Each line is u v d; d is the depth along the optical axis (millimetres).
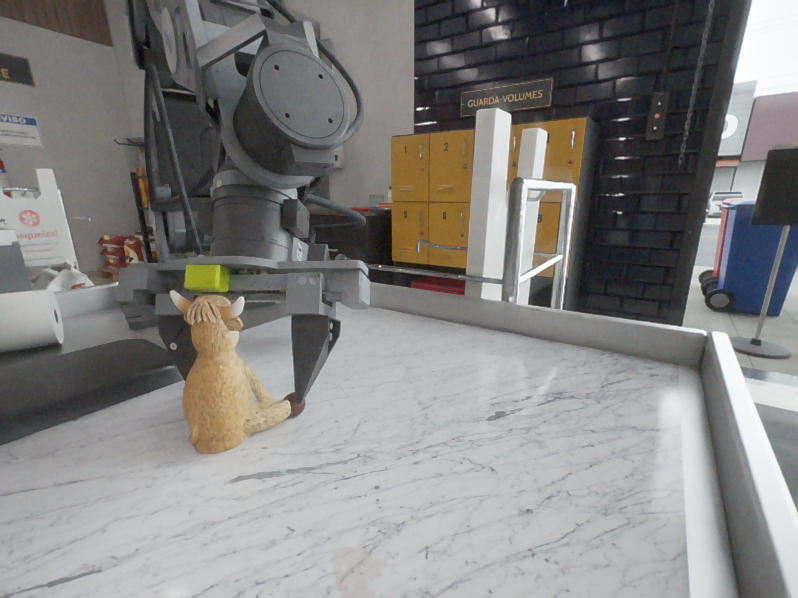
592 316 415
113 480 228
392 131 3003
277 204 270
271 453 249
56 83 4406
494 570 173
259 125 215
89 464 242
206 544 186
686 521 200
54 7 4310
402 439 262
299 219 275
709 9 1783
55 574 174
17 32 4123
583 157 1998
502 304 464
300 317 263
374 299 569
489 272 545
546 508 206
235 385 247
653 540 188
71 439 267
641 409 299
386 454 248
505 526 195
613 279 2407
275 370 366
